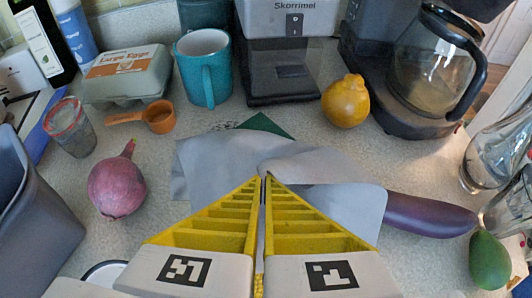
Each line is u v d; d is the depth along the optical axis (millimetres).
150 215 270
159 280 56
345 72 441
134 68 326
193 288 55
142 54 348
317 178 193
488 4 172
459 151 340
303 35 290
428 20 247
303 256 72
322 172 200
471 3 185
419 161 326
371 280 58
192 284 57
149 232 257
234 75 423
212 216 111
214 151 272
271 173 182
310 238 86
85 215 260
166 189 292
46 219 174
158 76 338
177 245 87
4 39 348
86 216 259
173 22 451
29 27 283
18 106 409
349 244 85
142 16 423
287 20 263
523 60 762
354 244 82
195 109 373
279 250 87
